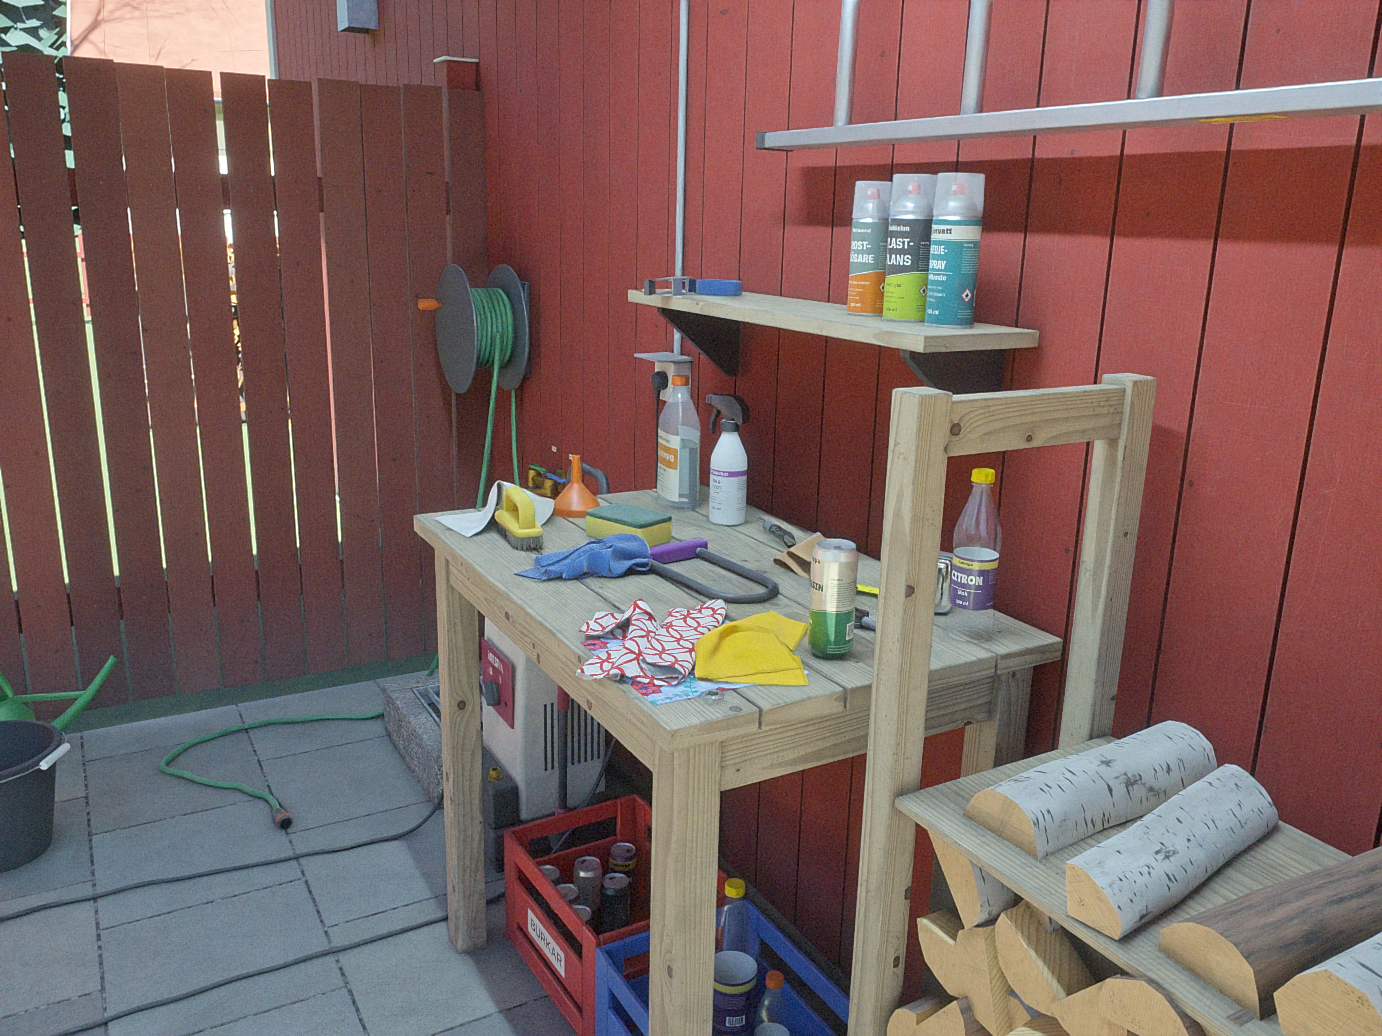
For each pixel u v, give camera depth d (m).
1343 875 1.018
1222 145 1.242
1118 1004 0.981
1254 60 1.200
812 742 1.377
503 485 1.947
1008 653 1.454
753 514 2.092
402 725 2.925
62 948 2.185
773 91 1.974
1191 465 1.320
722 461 1.978
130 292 2.888
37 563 2.930
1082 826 1.163
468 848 2.148
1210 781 1.182
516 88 3.000
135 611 3.076
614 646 1.435
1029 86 1.471
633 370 2.570
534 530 1.823
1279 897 0.981
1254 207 1.217
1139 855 1.052
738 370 2.150
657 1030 1.392
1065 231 1.445
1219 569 1.302
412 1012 2.035
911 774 1.249
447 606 2.009
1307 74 1.152
